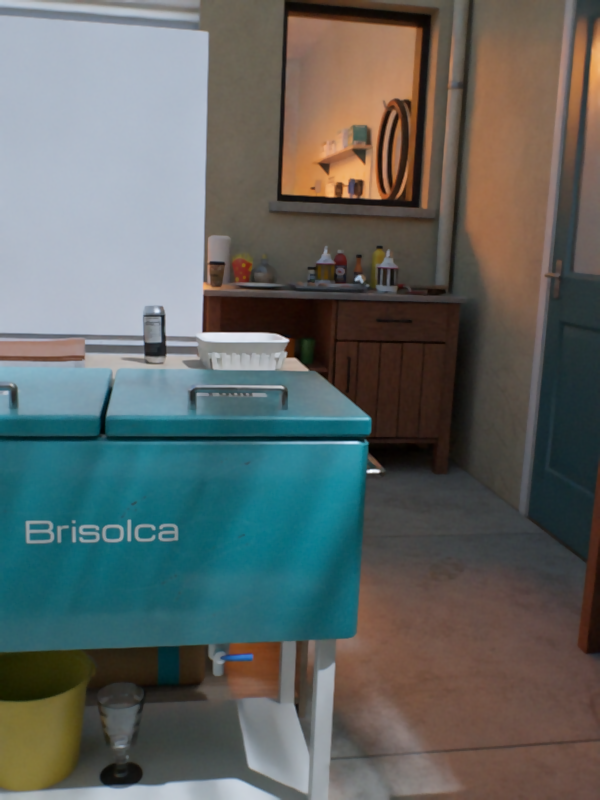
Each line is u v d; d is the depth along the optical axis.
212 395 1.393
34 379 1.473
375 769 1.831
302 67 9.602
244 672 2.104
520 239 3.671
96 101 2.018
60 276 2.084
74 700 1.464
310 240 4.388
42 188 2.036
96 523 1.241
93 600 1.264
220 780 1.513
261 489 1.273
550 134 3.397
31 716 1.413
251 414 1.260
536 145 3.521
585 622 2.393
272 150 4.266
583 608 2.405
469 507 3.689
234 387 1.280
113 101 2.025
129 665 1.969
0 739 1.427
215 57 4.133
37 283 2.078
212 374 1.602
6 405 1.251
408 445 4.630
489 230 4.009
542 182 3.466
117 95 2.024
